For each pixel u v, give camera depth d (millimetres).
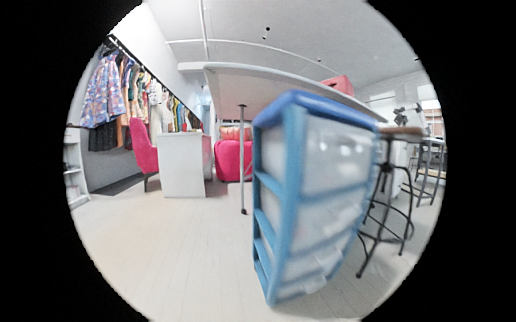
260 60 3895
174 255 461
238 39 2724
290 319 199
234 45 2998
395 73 2362
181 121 3813
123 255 320
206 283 346
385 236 462
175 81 3592
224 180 1781
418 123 2090
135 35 1024
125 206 767
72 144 445
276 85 511
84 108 561
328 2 1099
